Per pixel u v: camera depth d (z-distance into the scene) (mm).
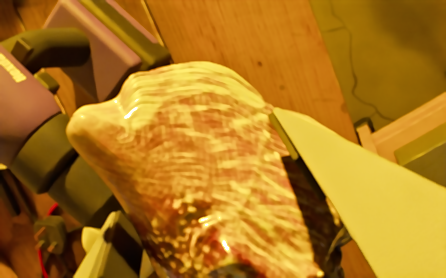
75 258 561
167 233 103
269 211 106
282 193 110
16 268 606
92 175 233
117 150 102
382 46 1193
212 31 394
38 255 579
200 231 100
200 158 109
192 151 110
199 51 405
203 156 110
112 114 109
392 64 1207
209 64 129
